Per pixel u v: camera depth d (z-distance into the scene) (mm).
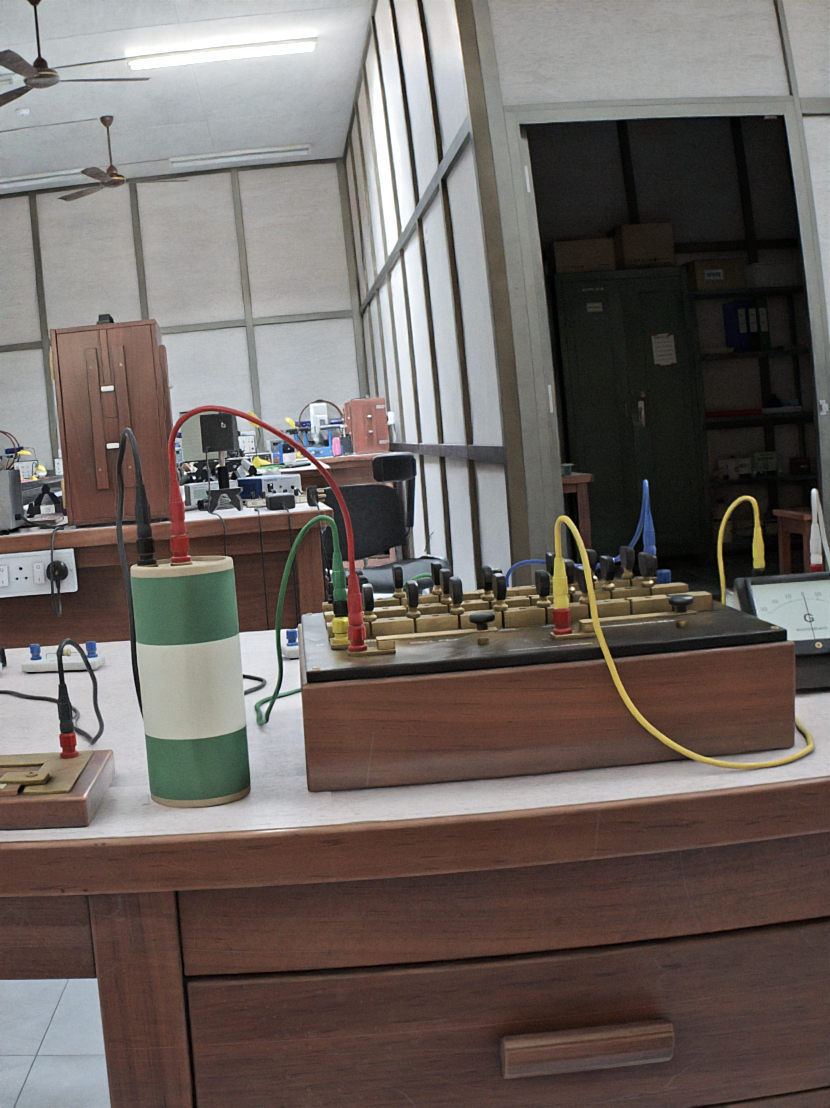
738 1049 721
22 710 1159
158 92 8612
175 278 11466
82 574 2653
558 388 7626
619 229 7556
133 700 1159
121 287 11542
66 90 8368
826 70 4039
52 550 2554
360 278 10987
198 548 2590
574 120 4180
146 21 7055
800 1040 715
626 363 7549
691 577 7173
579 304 7559
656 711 758
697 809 687
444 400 6080
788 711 745
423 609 938
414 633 891
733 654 748
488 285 4320
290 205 11259
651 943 729
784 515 4500
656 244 7518
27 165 10520
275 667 1259
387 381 9238
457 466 5828
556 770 771
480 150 4240
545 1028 738
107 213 11497
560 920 735
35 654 1371
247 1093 769
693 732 756
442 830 710
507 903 739
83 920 777
